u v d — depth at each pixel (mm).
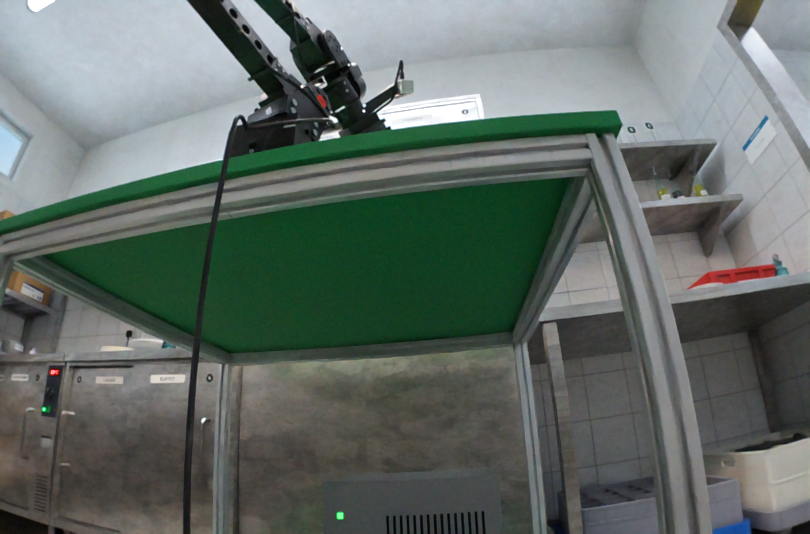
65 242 491
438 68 2621
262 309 856
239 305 829
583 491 1421
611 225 369
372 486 577
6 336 2213
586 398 1686
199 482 1191
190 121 2880
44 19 1908
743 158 1592
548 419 1683
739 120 1565
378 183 425
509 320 1012
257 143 471
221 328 972
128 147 2932
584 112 404
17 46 2017
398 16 2322
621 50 2457
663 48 2091
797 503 843
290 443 1268
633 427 1595
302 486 1207
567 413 1060
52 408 1436
